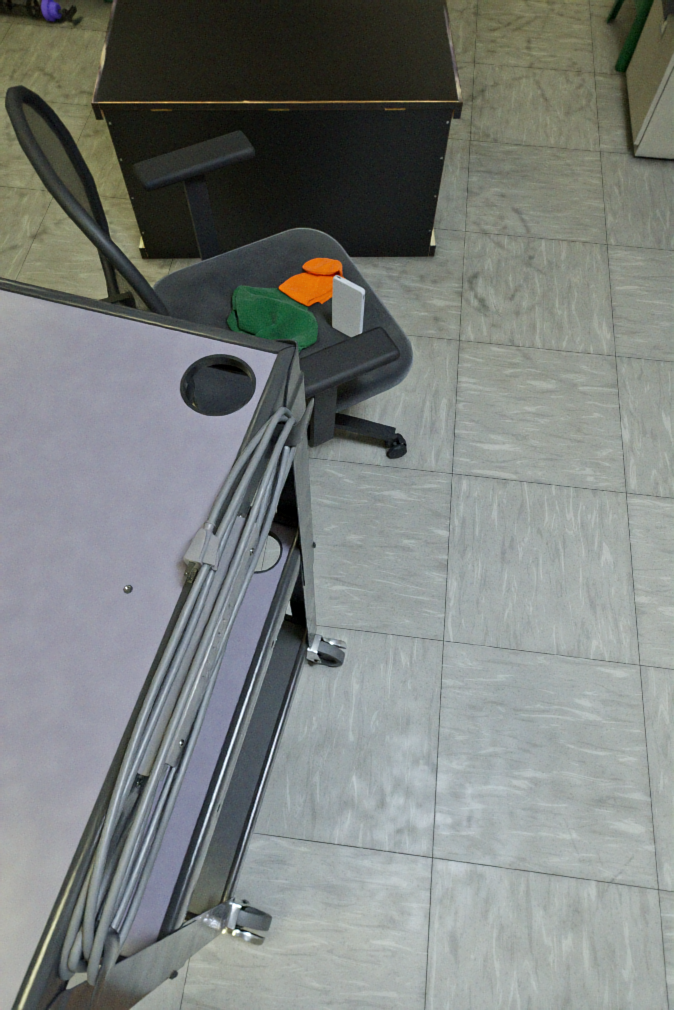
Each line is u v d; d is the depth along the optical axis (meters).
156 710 0.472
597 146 2.381
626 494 1.762
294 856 1.380
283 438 0.576
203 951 1.306
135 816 0.439
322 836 1.396
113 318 0.645
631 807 1.428
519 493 1.760
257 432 0.583
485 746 1.479
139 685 0.491
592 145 2.383
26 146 0.883
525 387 1.912
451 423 1.855
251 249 1.509
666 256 2.146
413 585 1.643
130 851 0.430
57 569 0.531
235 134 1.381
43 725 0.478
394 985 1.285
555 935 1.324
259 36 1.801
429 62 1.758
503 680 1.543
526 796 1.435
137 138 1.763
